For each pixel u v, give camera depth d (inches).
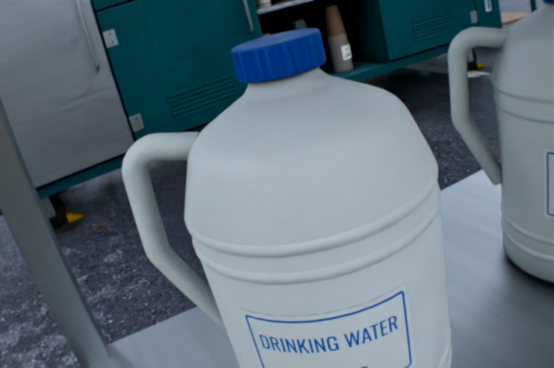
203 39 69.49
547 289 17.80
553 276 17.51
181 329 21.53
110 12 63.07
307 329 11.32
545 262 17.58
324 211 10.26
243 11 70.73
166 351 20.31
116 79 65.98
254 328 12.02
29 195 17.50
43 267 18.40
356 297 10.96
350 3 86.64
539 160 16.20
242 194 10.67
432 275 12.10
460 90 18.12
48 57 61.11
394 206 10.58
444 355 13.56
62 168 65.82
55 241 18.83
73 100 64.08
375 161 10.50
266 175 10.40
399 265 11.09
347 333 11.30
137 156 13.14
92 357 20.25
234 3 69.85
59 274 18.75
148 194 13.77
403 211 10.68
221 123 12.11
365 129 10.64
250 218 10.64
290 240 10.39
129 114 68.02
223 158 11.04
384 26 81.22
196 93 71.16
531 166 16.61
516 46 15.90
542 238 17.27
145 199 13.72
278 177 10.33
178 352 20.09
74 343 19.74
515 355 15.38
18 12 57.78
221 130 11.81
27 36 59.16
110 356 20.65
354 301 10.99
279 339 11.73
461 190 26.90
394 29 82.19
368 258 10.62
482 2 89.10
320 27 99.50
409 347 12.06
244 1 68.92
